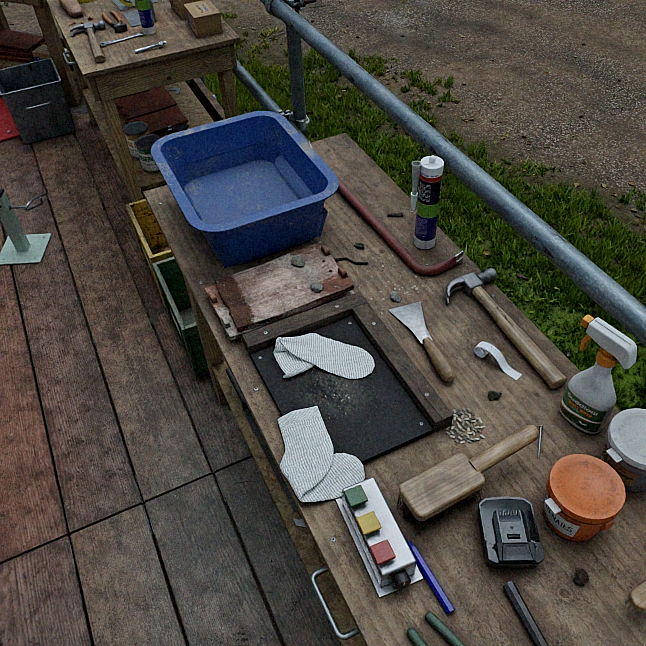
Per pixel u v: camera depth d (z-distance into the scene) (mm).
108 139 3088
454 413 1176
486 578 970
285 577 1837
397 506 1056
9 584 1854
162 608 1791
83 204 3109
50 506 2018
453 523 1032
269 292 1357
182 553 1897
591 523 931
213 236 1380
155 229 2746
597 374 1051
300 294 1346
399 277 1430
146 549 1910
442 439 1140
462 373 1239
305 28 1893
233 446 2143
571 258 1164
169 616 1775
